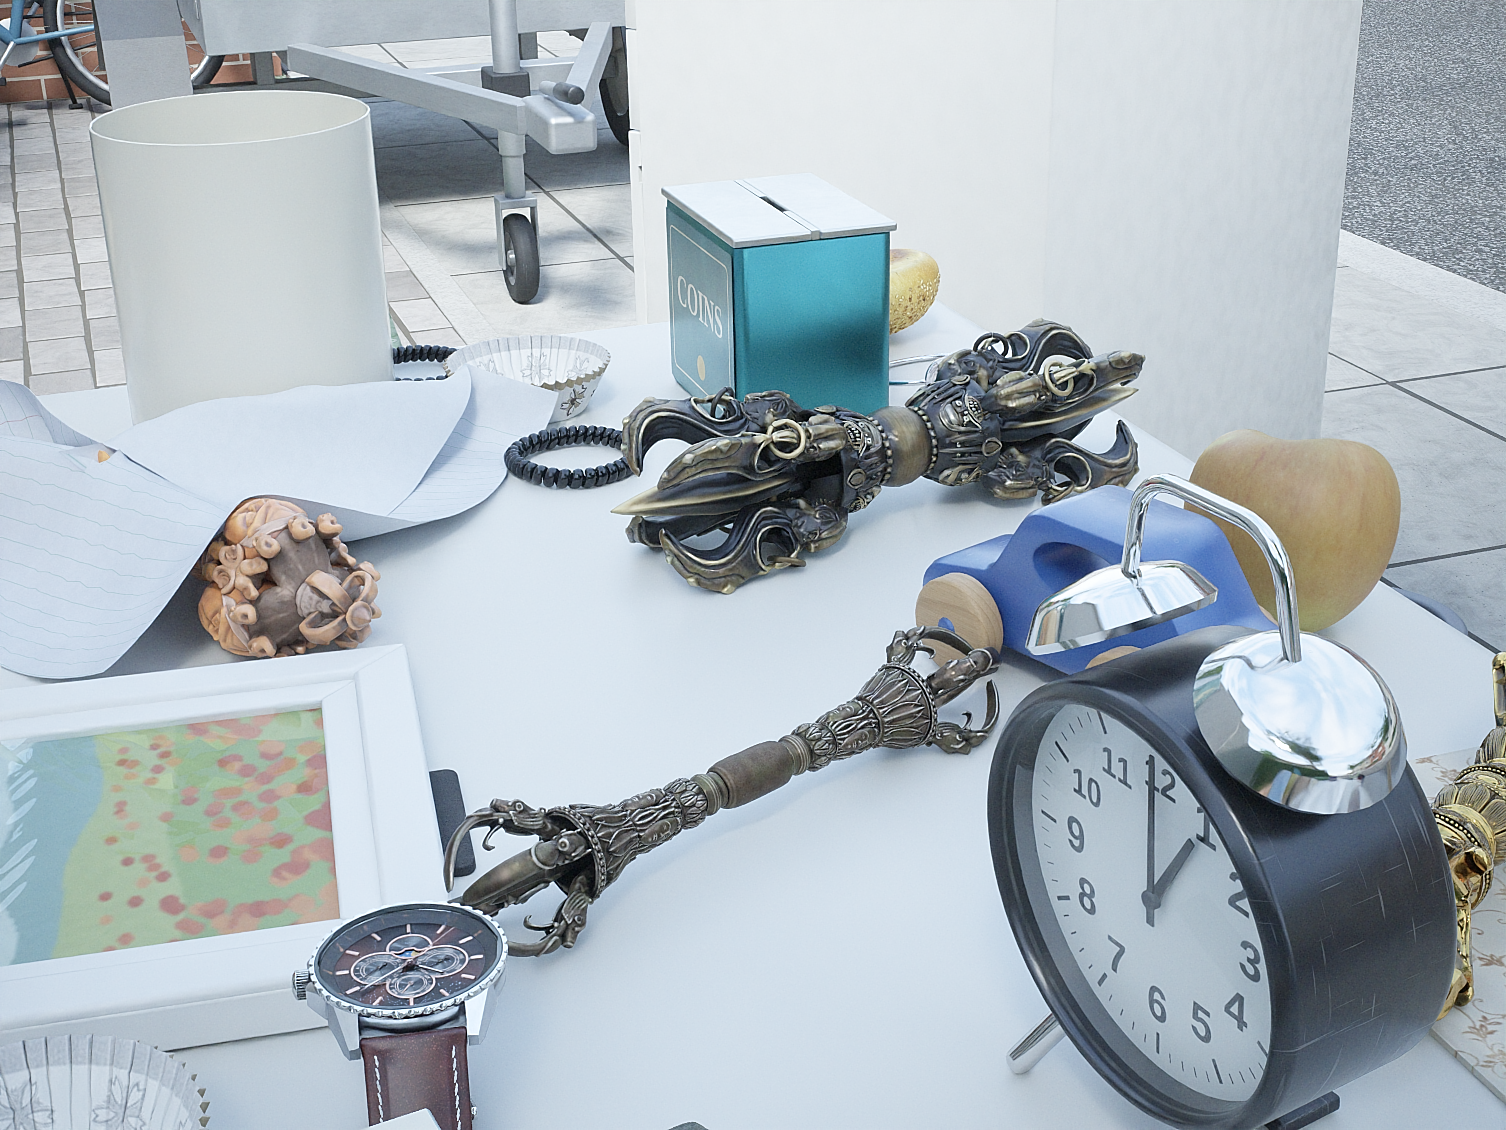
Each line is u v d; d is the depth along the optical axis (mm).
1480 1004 492
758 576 739
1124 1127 456
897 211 2377
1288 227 2715
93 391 948
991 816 458
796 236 834
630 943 526
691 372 913
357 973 437
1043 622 424
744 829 577
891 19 2297
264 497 690
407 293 3797
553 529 784
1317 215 2775
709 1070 478
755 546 730
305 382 817
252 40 3872
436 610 717
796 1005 500
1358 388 3201
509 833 527
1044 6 2165
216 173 776
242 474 797
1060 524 622
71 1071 458
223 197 779
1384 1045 404
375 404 822
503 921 537
